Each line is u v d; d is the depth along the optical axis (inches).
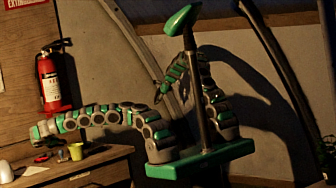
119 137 233.32
